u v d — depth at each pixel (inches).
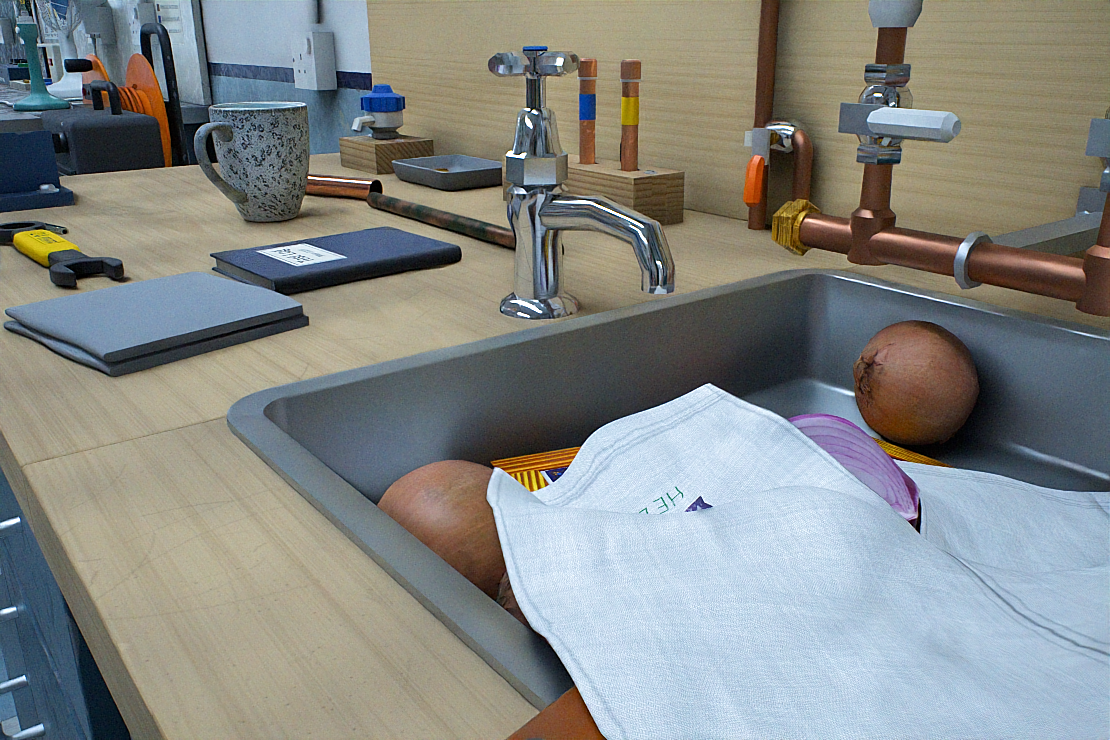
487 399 20.37
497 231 30.12
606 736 8.31
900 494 16.24
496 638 10.51
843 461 16.35
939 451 22.61
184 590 11.79
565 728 8.43
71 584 12.99
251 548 12.73
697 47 33.96
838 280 25.60
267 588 11.82
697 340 23.90
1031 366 21.82
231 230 33.05
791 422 16.43
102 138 48.62
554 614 10.87
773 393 26.14
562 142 41.27
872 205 21.67
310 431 18.01
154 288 23.19
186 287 23.23
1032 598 12.71
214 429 16.55
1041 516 18.74
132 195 40.28
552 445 21.85
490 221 34.22
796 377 26.77
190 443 16.00
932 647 10.78
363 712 9.66
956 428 21.97
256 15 67.20
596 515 13.44
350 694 9.92
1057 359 21.31
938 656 10.50
